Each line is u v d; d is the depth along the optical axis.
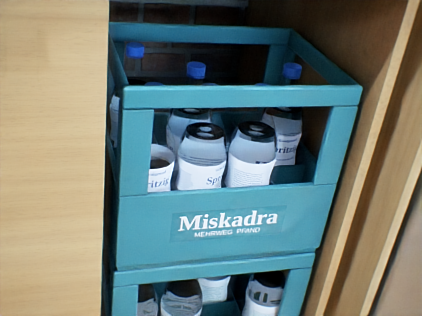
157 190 0.889
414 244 0.998
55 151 0.761
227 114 1.154
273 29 1.083
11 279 0.854
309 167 1.036
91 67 0.712
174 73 1.432
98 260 0.880
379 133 0.982
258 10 1.319
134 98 0.773
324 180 0.950
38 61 0.690
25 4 0.652
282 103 0.845
